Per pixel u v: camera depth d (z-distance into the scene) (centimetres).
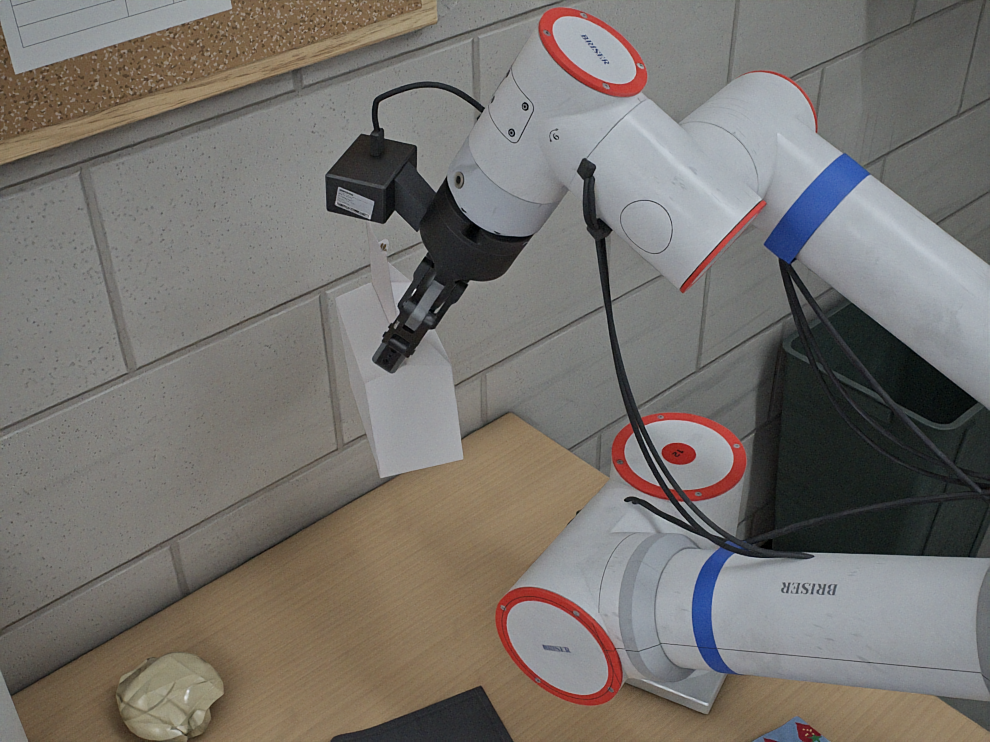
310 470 128.8
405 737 109.6
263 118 104.8
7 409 100.4
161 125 98.4
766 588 85.3
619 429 167.9
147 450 112.5
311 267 116.2
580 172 77.7
